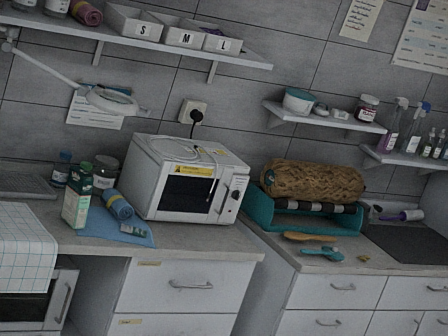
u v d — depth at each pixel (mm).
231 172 3474
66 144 3485
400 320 3993
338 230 3957
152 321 3384
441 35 4154
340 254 3701
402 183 4428
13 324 3152
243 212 3879
